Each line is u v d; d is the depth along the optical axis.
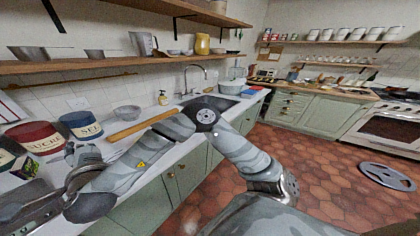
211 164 1.200
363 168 1.496
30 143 0.539
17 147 0.634
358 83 1.768
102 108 0.844
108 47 0.739
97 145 0.664
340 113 1.704
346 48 1.755
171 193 0.813
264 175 0.237
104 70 0.765
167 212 0.917
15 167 0.463
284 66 2.226
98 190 0.174
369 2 1.483
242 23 1.194
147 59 0.679
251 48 2.148
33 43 0.546
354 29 1.562
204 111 0.218
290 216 0.175
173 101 1.221
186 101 1.231
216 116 0.227
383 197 1.236
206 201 1.170
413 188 1.293
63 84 0.661
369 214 1.105
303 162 1.600
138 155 0.190
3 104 0.520
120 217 0.551
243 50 1.969
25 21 0.511
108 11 0.676
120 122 0.867
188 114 0.218
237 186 1.303
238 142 0.237
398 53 1.558
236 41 1.716
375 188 1.316
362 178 1.416
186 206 1.130
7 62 0.446
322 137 2.034
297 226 0.161
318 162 1.605
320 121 1.875
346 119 1.709
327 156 1.699
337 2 1.597
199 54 1.165
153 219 0.797
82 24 0.627
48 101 0.647
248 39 1.940
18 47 0.444
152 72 1.000
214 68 1.591
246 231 0.157
